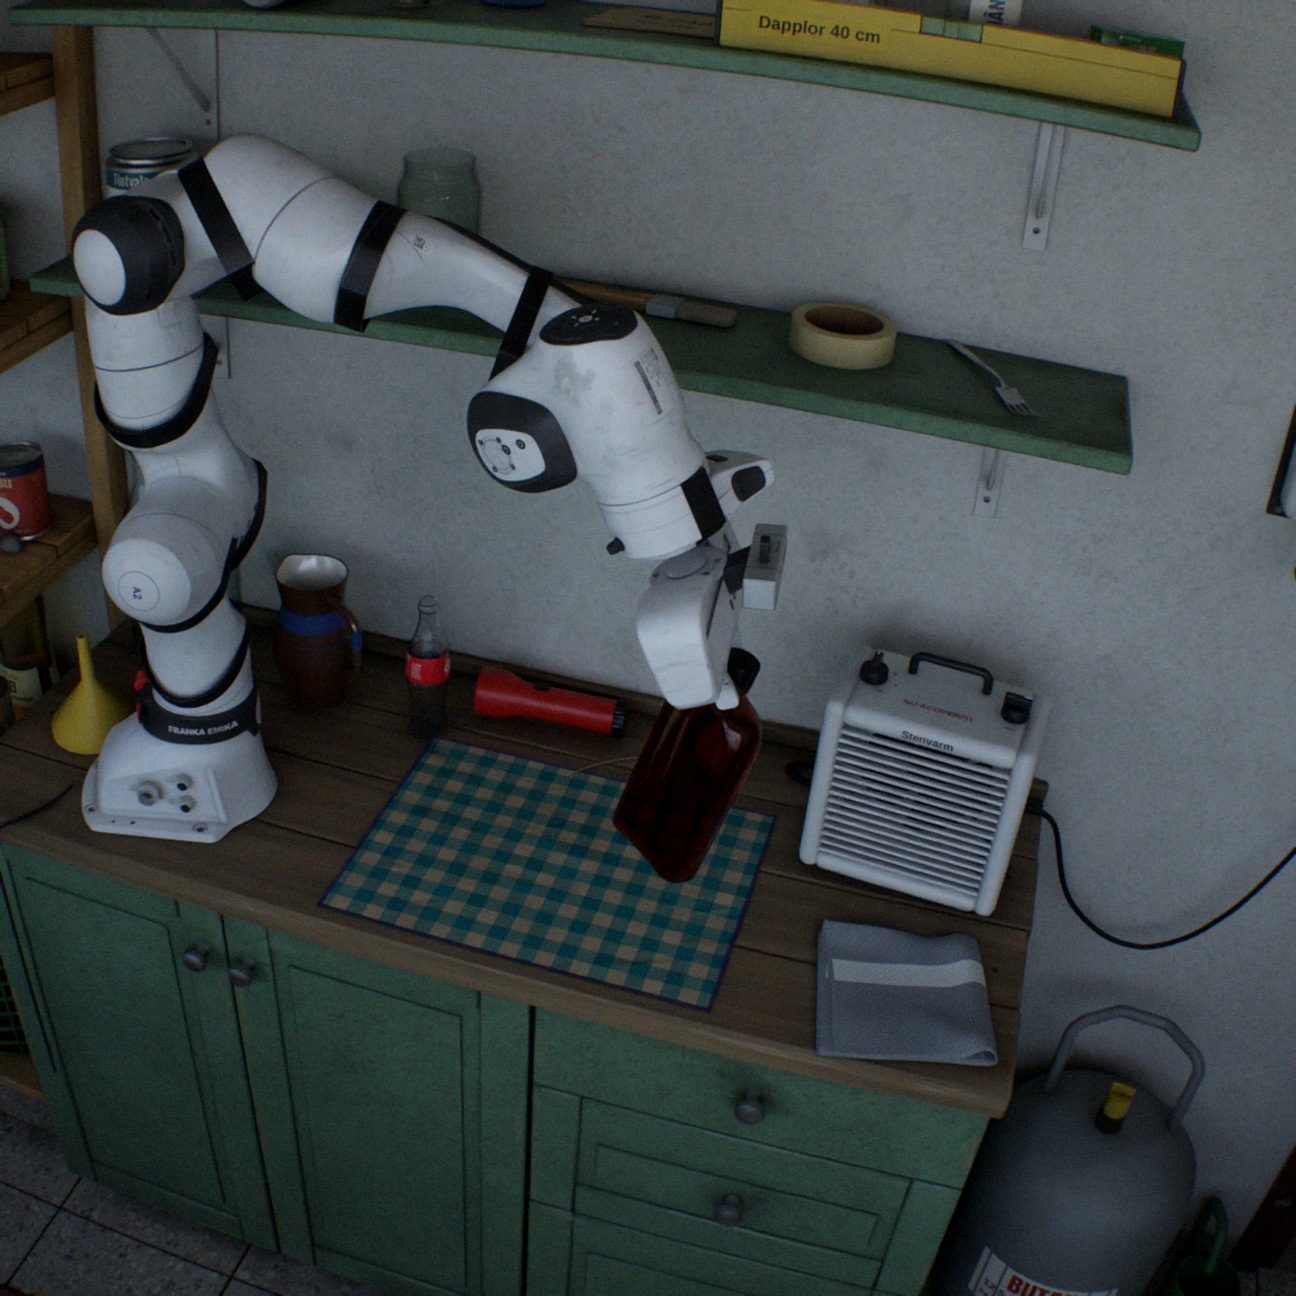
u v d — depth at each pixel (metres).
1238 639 1.518
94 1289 1.893
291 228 1.100
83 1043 1.772
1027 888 1.548
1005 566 1.563
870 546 1.601
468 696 1.799
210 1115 1.767
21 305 1.668
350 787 1.635
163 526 1.337
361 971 1.511
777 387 1.316
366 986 1.531
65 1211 2.002
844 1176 1.458
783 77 1.168
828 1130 1.427
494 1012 1.480
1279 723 1.551
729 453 1.122
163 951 1.609
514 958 1.423
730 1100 1.445
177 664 1.455
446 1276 1.794
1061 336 1.416
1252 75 1.224
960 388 1.345
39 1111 2.158
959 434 1.283
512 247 1.547
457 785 1.648
